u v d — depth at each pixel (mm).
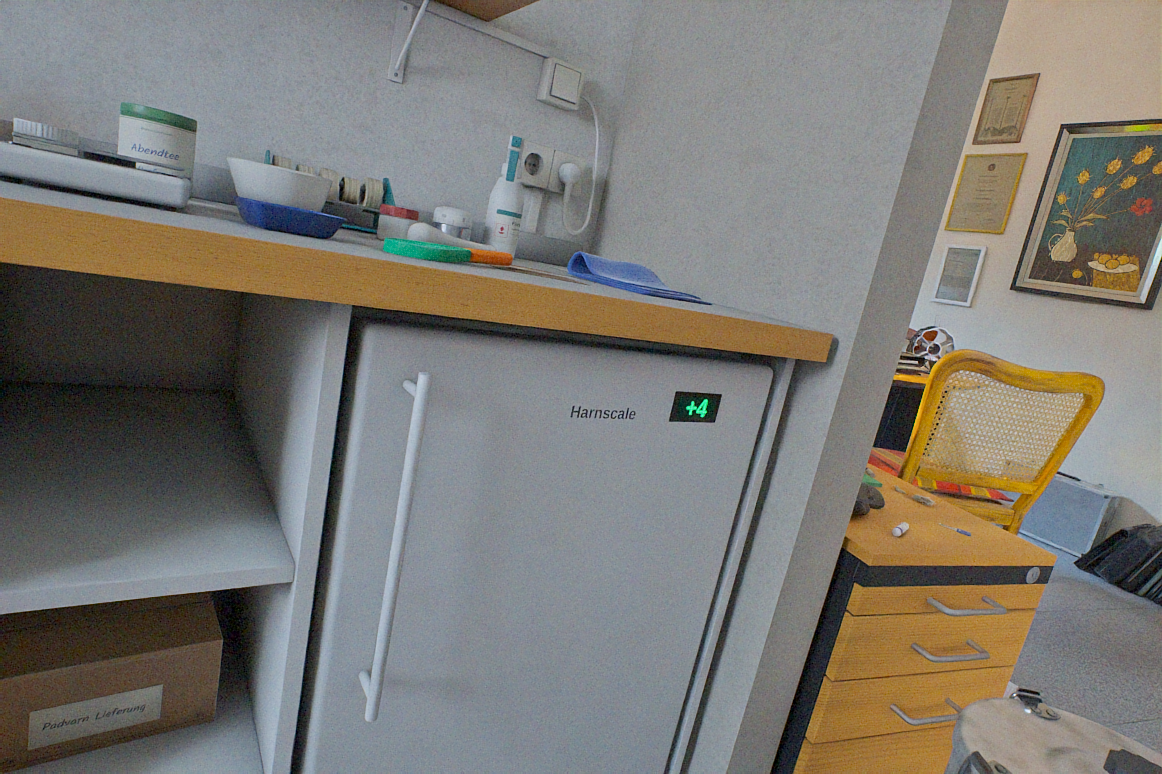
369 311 607
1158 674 2063
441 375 593
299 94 971
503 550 687
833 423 851
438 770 724
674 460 789
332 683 621
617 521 766
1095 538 3040
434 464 615
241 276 446
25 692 575
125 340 917
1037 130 3478
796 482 885
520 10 1113
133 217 412
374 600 620
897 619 986
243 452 787
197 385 982
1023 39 3561
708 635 936
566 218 1273
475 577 677
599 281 848
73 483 631
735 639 955
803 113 910
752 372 823
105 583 495
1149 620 2491
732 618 962
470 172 1145
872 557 930
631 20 1230
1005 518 1923
